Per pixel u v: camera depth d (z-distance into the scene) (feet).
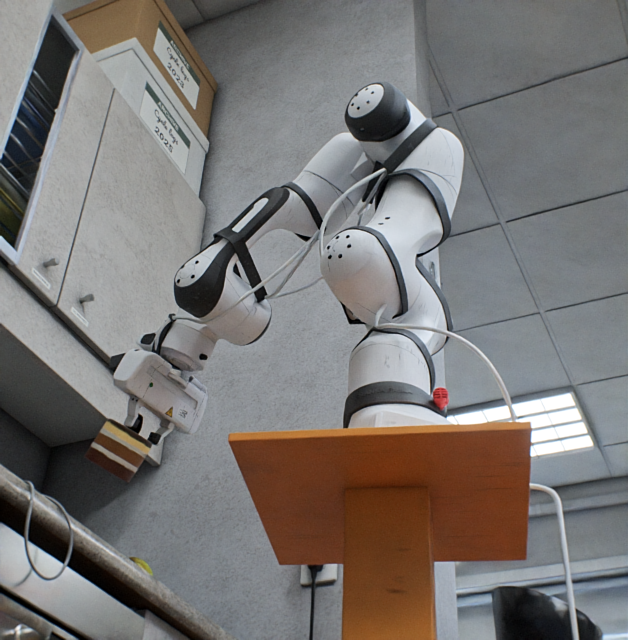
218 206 8.448
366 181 4.891
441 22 10.348
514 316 14.200
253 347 7.249
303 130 8.578
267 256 7.788
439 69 10.851
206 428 6.967
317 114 8.631
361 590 3.645
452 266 13.377
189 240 8.020
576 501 17.590
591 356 14.829
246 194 8.381
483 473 3.777
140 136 7.663
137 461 5.224
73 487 7.180
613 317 14.072
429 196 4.781
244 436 3.684
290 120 8.749
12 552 3.798
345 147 5.396
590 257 13.101
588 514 17.489
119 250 6.972
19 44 6.423
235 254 5.168
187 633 4.863
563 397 15.720
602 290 13.618
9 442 7.110
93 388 6.396
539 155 11.734
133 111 7.653
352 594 3.641
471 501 3.959
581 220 12.561
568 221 12.587
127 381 5.136
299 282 7.454
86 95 7.055
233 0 10.261
